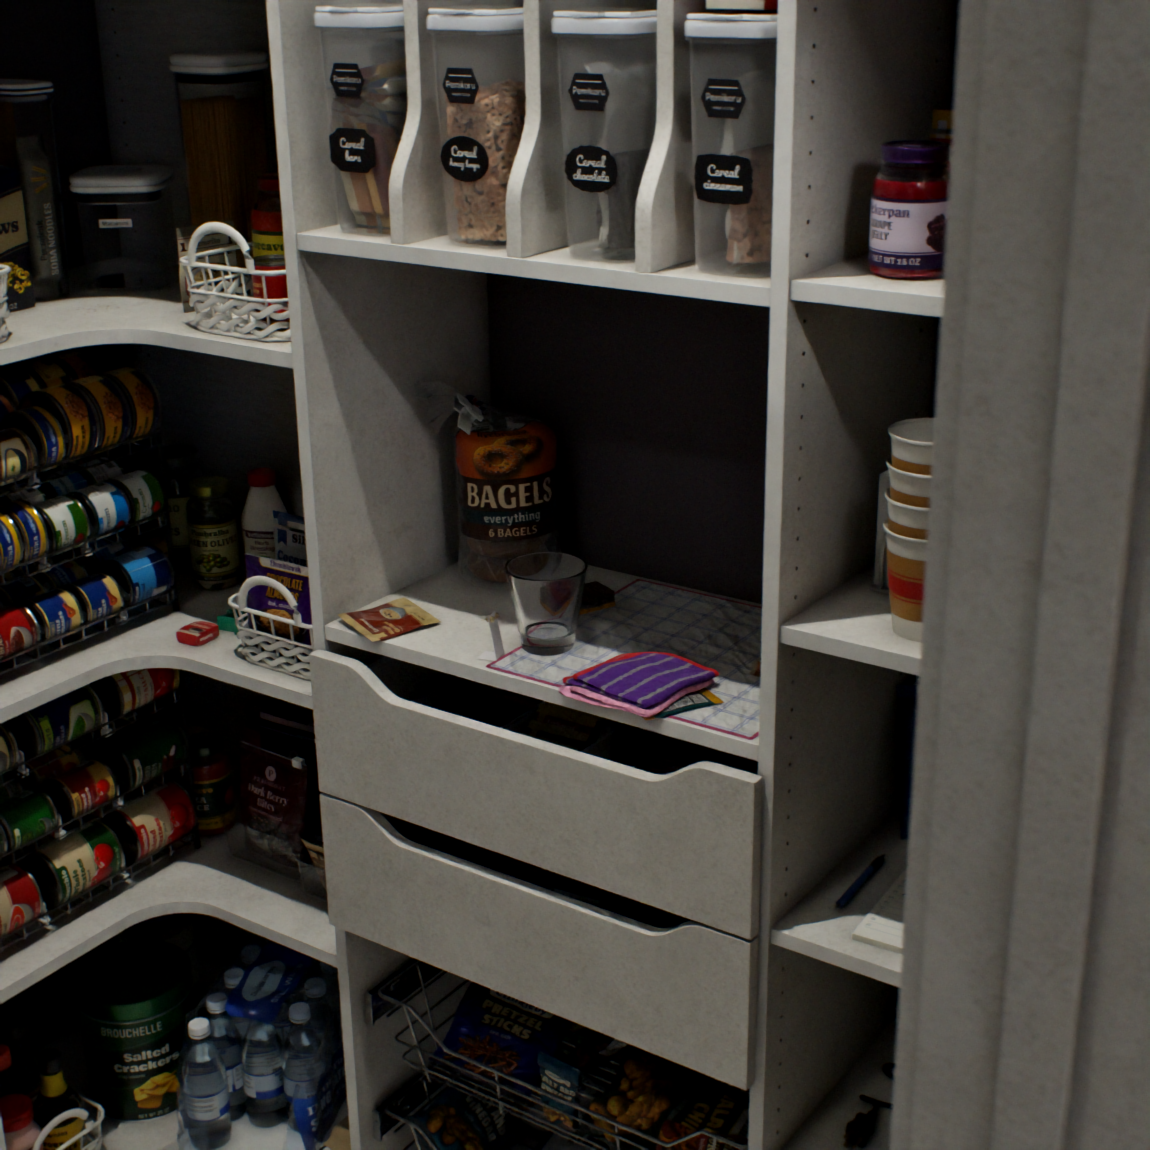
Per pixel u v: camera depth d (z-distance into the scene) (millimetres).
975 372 747
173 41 2447
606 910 2003
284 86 1909
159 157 2533
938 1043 867
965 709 800
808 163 1614
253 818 2535
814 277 1638
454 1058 2375
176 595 2469
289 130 1928
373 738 2117
